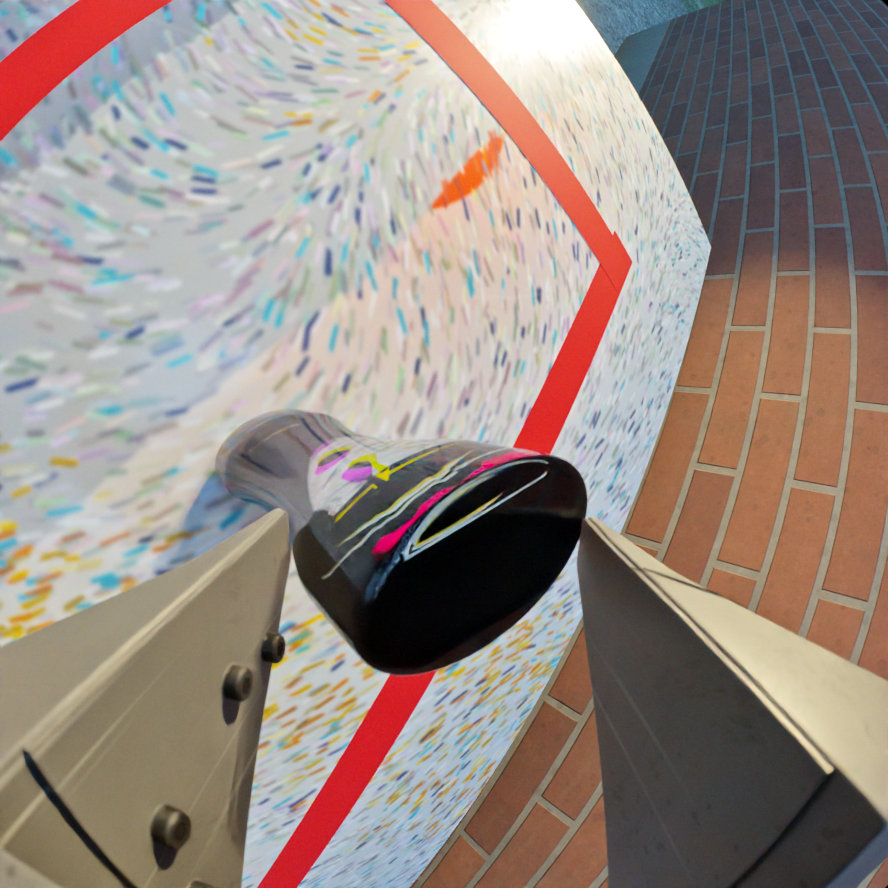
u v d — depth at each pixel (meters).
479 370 0.263
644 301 0.379
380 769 0.261
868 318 0.389
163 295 0.155
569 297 0.308
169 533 0.169
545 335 0.296
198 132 0.147
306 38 0.162
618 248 0.342
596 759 0.409
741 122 0.715
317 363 0.202
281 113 0.167
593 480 0.357
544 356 0.298
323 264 0.196
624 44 1.525
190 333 0.165
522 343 0.283
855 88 0.474
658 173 0.384
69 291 0.130
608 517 0.383
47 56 0.091
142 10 0.109
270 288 0.183
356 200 0.200
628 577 0.065
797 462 0.411
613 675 0.066
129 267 0.144
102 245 0.135
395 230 0.216
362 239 0.205
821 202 0.496
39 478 0.132
